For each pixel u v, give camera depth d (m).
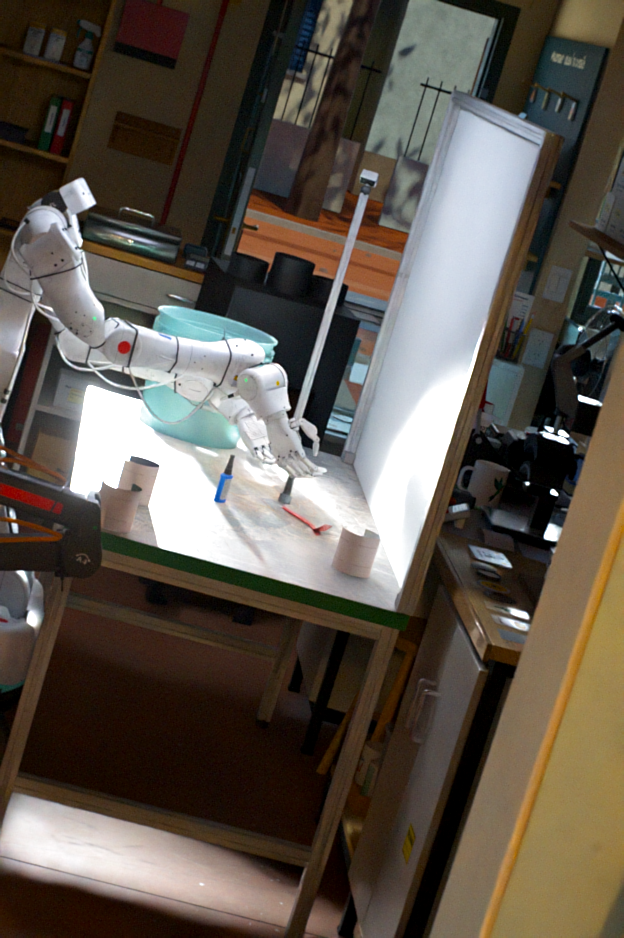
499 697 4.343
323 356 7.110
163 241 7.517
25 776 4.811
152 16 8.976
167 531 4.856
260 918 5.039
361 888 4.869
